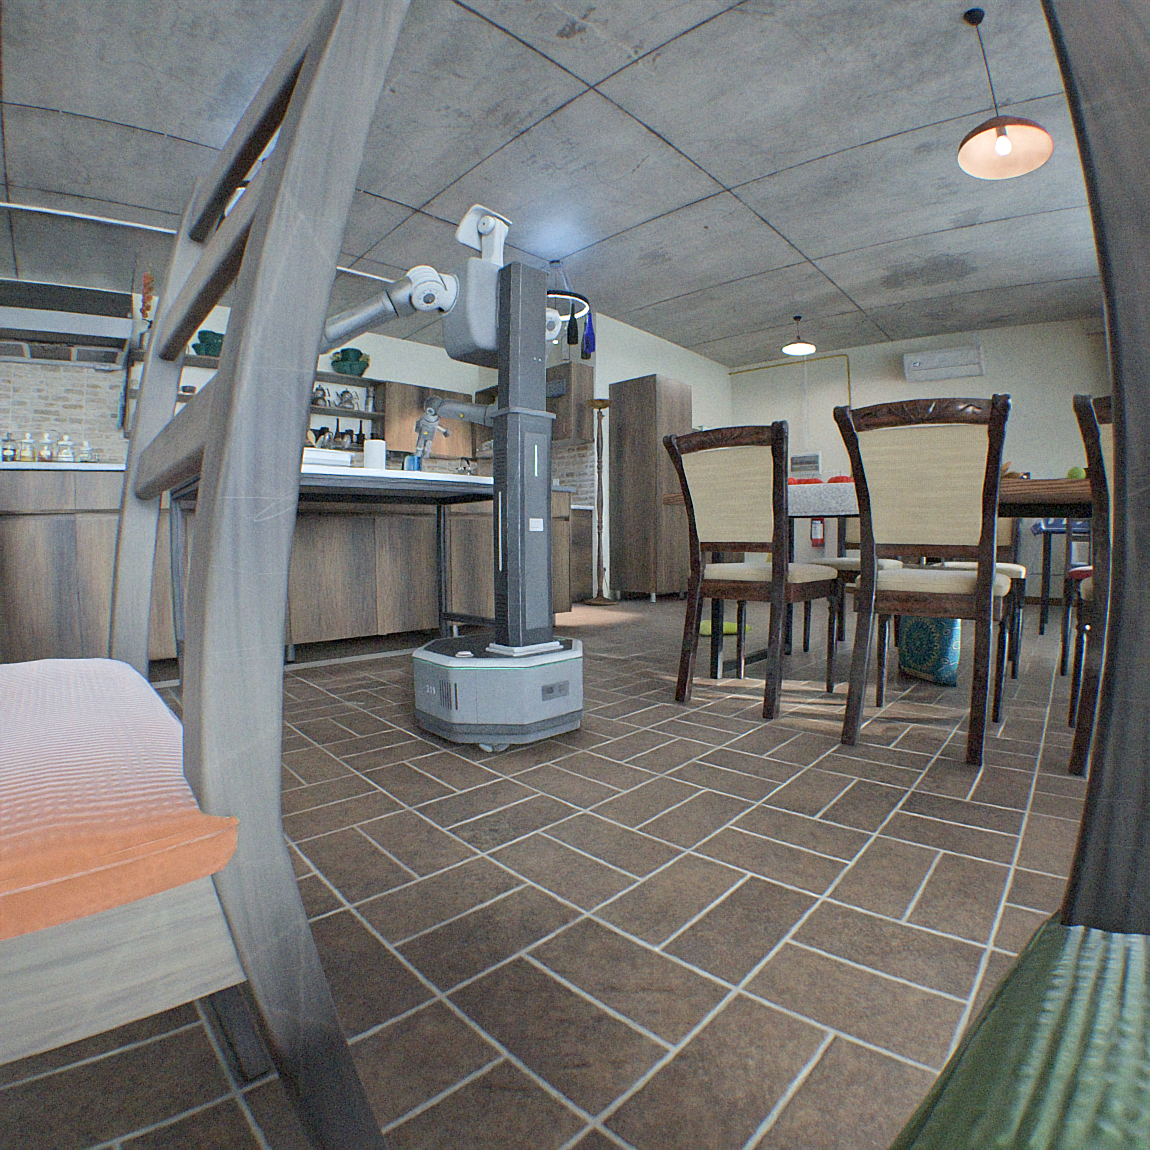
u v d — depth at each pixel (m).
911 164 2.826
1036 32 1.674
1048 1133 0.060
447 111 2.536
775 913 0.835
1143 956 0.093
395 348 6.040
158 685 2.121
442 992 0.664
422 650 1.664
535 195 3.418
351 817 1.151
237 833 0.191
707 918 0.833
